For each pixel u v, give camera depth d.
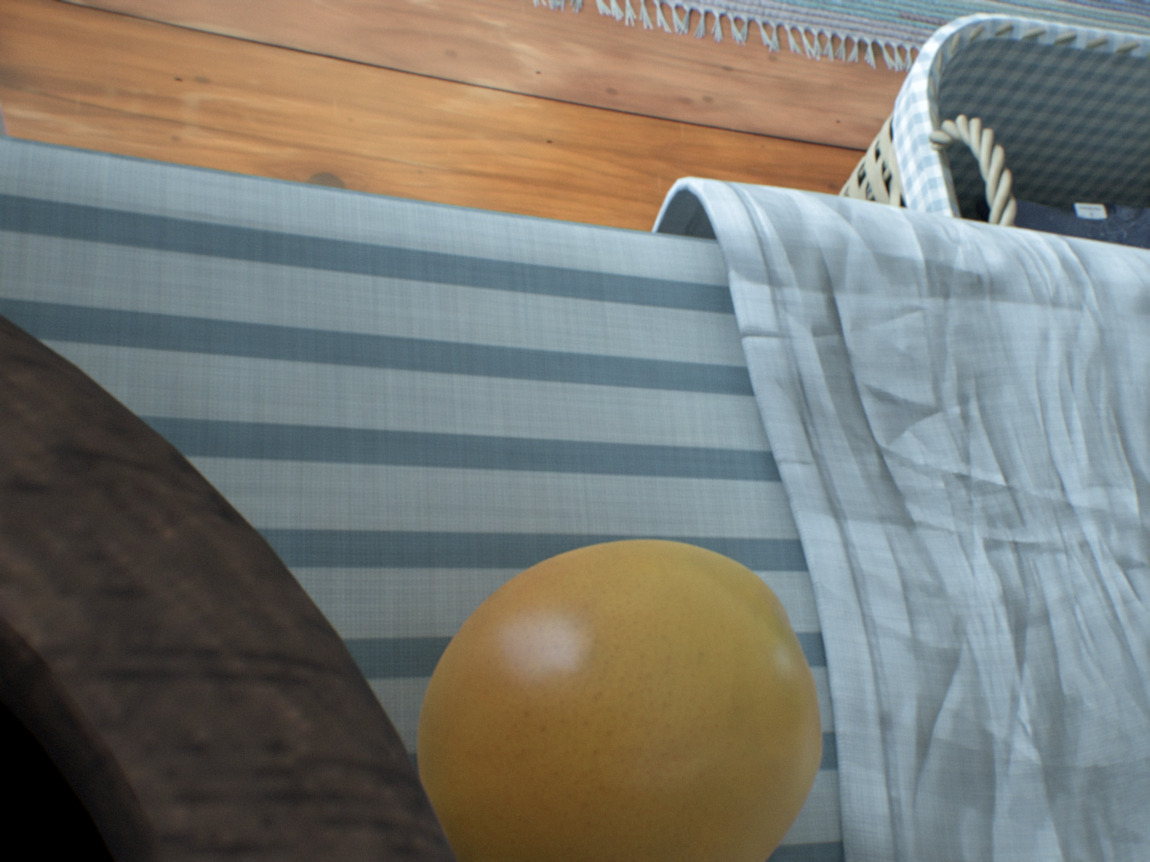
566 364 0.260
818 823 0.242
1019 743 0.263
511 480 0.245
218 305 0.236
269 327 0.238
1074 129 0.795
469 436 0.245
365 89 1.300
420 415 0.243
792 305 0.277
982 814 0.253
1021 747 0.263
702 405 0.270
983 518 0.284
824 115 1.546
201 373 0.230
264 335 0.237
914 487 0.279
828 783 0.246
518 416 0.251
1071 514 0.295
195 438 0.225
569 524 0.246
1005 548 0.283
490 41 1.387
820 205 0.300
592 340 0.265
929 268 0.301
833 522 0.265
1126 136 0.812
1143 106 0.787
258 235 0.245
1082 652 0.280
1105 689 0.279
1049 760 0.265
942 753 0.255
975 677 0.265
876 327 0.286
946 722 0.258
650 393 0.266
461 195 1.295
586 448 0.254
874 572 0.265
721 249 0.277
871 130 1.567
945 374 0.294
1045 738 0.266
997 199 0.584
